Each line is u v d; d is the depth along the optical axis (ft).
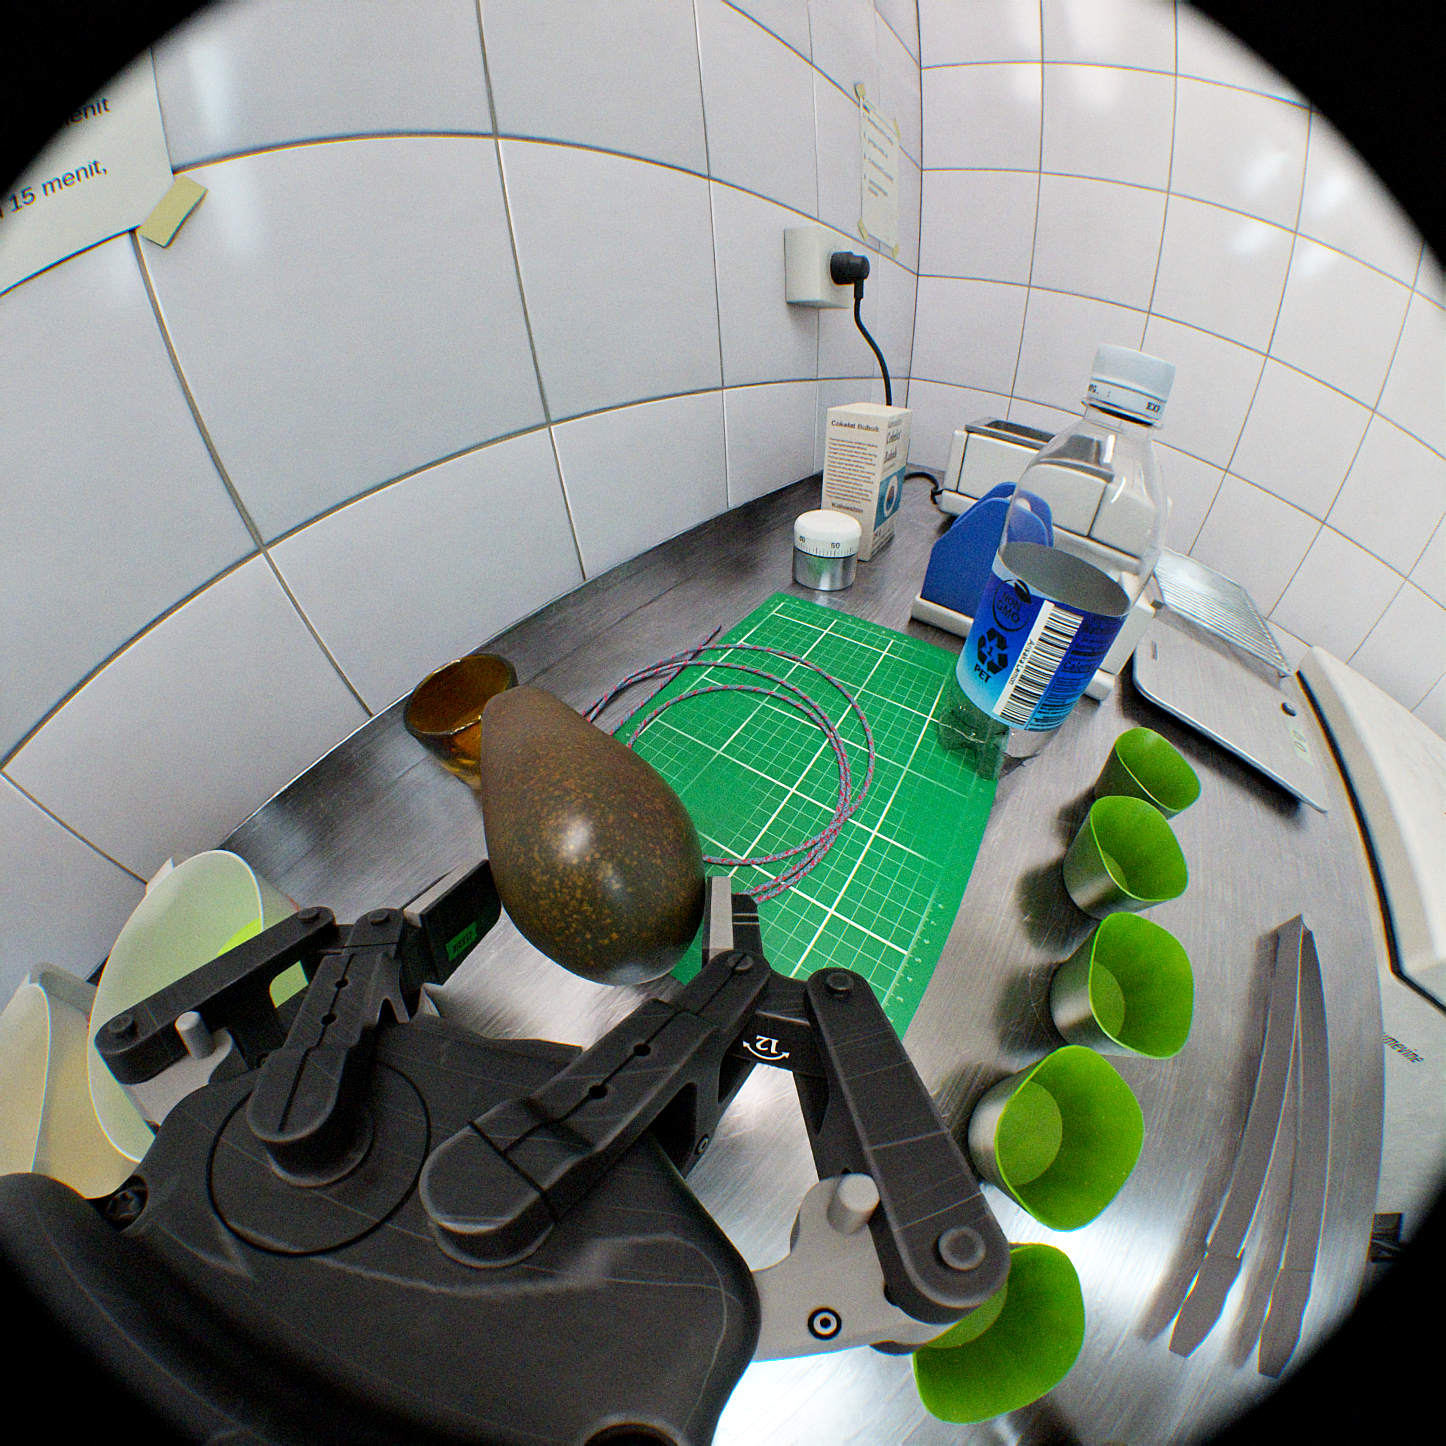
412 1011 0.251
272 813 0.643
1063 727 0.821
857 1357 0.199
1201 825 0.595
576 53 0.286
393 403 0.575
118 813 0.415
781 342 1.221
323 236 0.313
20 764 0.240
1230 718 0.704
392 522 0.691
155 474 0.321
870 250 1.262
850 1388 0.169
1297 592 1.111
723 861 0.677
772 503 1.519
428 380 0.598
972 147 0.912
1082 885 0.531
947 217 1.286
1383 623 0.717
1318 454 0.713
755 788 0.781
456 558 0.836
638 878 0.320
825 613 1.157
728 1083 0.221
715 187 0.705
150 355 0.228
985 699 0.645
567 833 0.315
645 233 0.692
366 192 0.307
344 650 0.723
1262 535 1.156
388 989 0.203
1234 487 1.165
